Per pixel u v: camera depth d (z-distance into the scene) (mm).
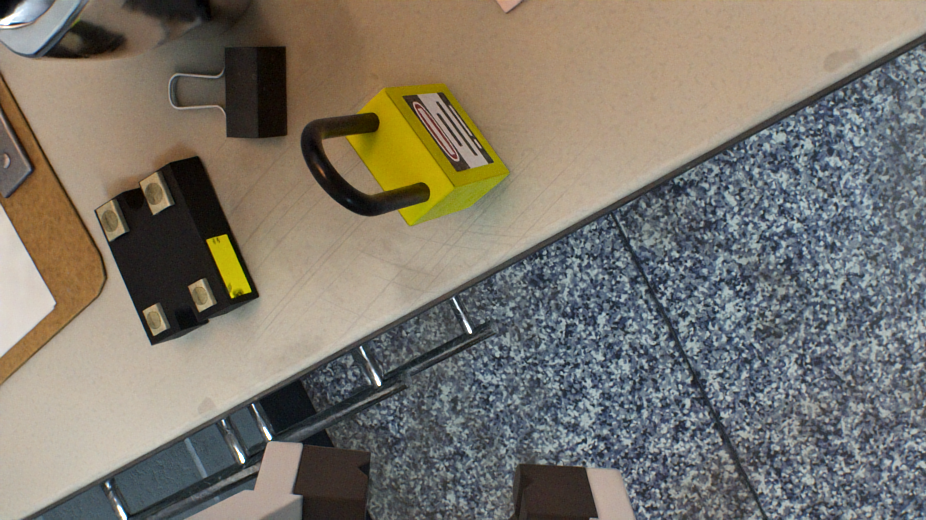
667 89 361
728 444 1149
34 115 465
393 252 408
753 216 1100
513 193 387
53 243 468
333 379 1315
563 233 387
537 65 377
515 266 1205
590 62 369
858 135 1048
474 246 396
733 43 351
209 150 432
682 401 1157
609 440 1195
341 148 410
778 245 1095
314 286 423
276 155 421
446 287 403
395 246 408
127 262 432
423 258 404
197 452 1141
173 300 426
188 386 454
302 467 152
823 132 1061
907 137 1030
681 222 1129
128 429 471
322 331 425
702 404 1149
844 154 1056
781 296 1101
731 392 1136
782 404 1117
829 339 1089
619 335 1173
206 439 1161
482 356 1237
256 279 433
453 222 397
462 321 882
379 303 414
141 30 371
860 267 1067
